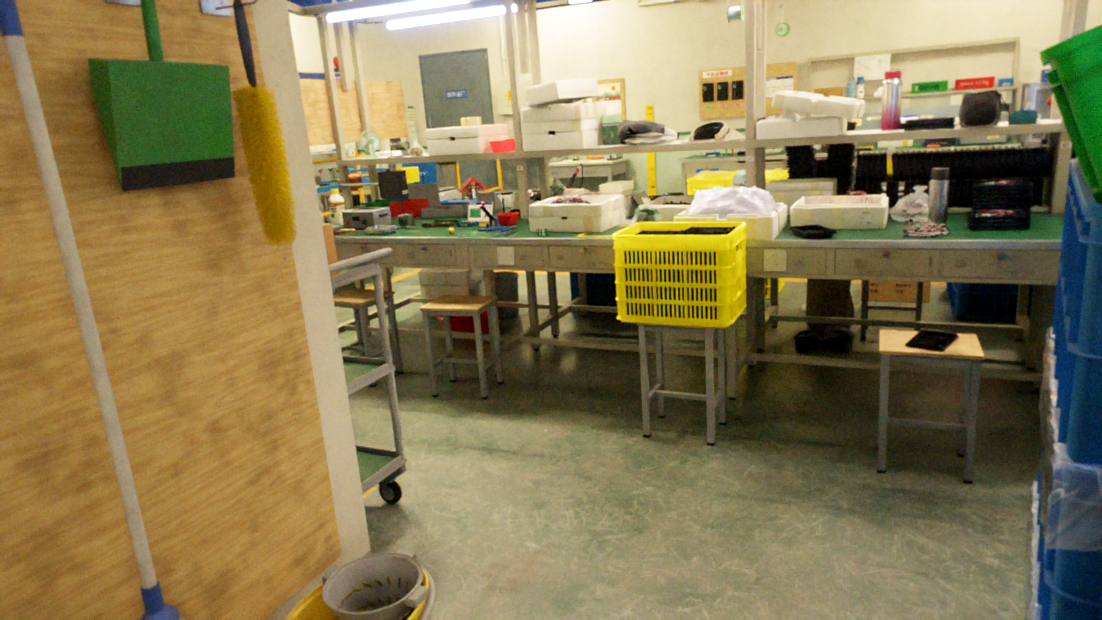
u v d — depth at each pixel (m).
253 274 1.641
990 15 6.708
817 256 2.823
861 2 7.091
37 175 1.234
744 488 2.534
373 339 4.622
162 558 1.473
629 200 3.778
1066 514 1.085
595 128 3.847
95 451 1.342
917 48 6.957
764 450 2.797
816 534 2.243
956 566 2.055
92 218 1.317
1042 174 3.014
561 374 3.763
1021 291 3.719
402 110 4.947
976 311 4.150
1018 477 2.493
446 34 8.989
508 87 8.720
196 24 1.489
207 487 1.559
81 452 1.319
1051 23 6.546
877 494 2.442
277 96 1.699
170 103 1.351
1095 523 1.061
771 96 7.618
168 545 1.484
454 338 4.520
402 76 9.397
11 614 1.233
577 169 4.581
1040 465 1.645
